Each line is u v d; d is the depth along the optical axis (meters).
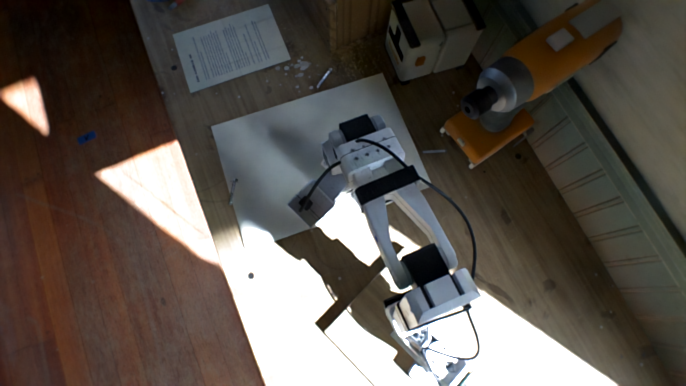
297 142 0.586
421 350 0.435
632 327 0.514
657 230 0.449
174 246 1.387
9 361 1.270
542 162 0.626
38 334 1.296
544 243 0.547
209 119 0.599
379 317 0.506
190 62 0.627
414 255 0.288
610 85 0.449
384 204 0.309
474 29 0.533
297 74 0.622
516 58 0.349
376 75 0.620
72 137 1.507
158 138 1.507
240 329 1.309
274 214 0.554
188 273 1.360
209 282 1.352
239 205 0.557
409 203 0.308
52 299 1.330
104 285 1.346
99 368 1.268
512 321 0.516
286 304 0.521
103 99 1.555
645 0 0.370
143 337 1.298
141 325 1.309
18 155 1.484
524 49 0.347
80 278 1.352
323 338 0.509
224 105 0.606
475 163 0.514
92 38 1.640
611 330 0.513
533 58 0.342
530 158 0.584
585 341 0.509
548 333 0.512
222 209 0.558
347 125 0.338
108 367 1.269
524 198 0.566
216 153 0.582
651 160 0.437
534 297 0.525
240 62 0.627
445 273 0.281
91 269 1.361
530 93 0.354
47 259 1.370
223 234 0.547
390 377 0.485
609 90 0.453
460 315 0.507
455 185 0.571
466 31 0.532
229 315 1.321
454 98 0.612
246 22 0.650
